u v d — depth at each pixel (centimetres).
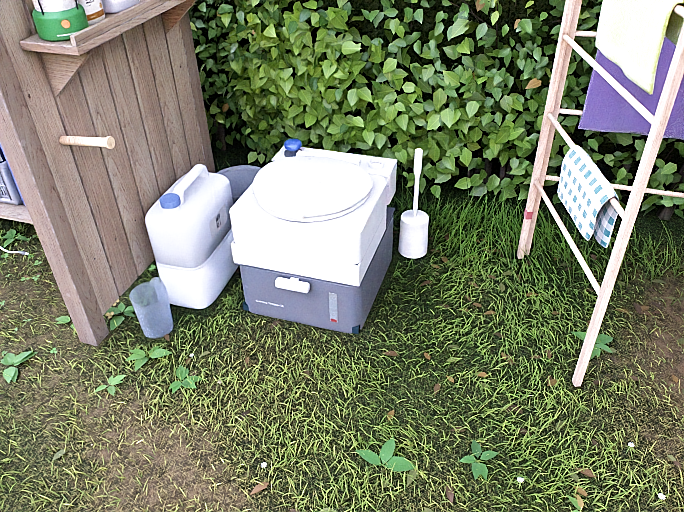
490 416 152.9
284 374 165.7
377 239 177.1
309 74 216.9
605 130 171.2
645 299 186.6
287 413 155.1
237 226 165.9
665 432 147.9
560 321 178.4
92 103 156.6
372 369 166.4
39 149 141.9
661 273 196.4
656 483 137.1
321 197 161.0
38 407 158.6
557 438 147.2
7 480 141.6
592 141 197.9
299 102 221.7
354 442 146.7
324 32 204.0
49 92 142.1
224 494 137.4
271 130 245.7
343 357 170.2
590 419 150.0
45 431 150.6
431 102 205.9
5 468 144.2
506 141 211.5
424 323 179.7
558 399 156.7
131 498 137.2
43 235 153.1
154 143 185.7
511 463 142.1
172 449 147.3
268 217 161.7
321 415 154.4
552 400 154.7
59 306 190.3
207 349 173.9
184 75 194.9
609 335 174.5
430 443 147.0
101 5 140.8
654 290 189.4
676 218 221.4
